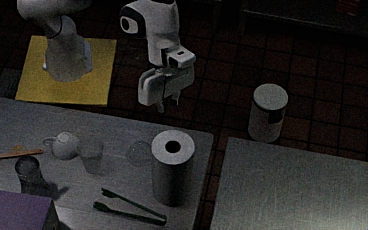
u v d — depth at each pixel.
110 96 3.357
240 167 2.089
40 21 2.071
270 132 3.193
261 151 2.128
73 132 2.109
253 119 3.163
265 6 3.512
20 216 1.024
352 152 3.293
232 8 3.771
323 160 2.130
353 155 3.283
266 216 2.003
